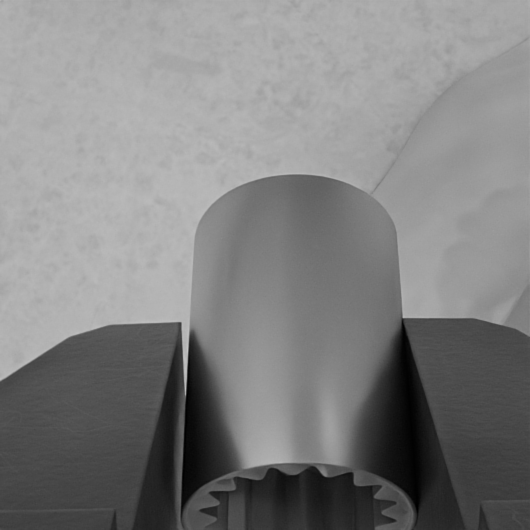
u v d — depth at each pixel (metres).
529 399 0.144
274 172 0.335
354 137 0.338
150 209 0.330
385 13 0.343
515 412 0.141
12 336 0.323
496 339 0.165
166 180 0.332
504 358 0.158
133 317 0.326
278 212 0.169
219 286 0.165
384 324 0.165
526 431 0.135
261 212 0.169
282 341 0.156
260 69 0.338
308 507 0.171
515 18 0.347
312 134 0.337
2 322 0.323
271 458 0.146
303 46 0.340
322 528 0.171
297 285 0.161
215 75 0.337
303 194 0.171
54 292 0.325
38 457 0.128
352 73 0.340
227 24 0.339
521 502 0.104
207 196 0.332
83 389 0.147
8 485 0.121
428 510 0.144
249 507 0.168
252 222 0.169
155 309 0.327
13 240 0.326
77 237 0.328
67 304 0.325
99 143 0.332
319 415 0.149
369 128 0.338
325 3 0.342
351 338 0.158
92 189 0.330
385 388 0.158
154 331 0.168
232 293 0.163
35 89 0.332
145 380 0.150
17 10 0.335
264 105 0.337
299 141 0.336
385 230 0.176
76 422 0.137
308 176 0.173
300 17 0.341
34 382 0.149
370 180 0.336
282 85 0.338
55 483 0.122
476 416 0.139
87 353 0.159
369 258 0.169
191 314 0.171
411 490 0.155
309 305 0.159
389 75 0.341
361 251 0.169
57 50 0.334
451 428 0.136
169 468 0.150
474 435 0.134
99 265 0.327
